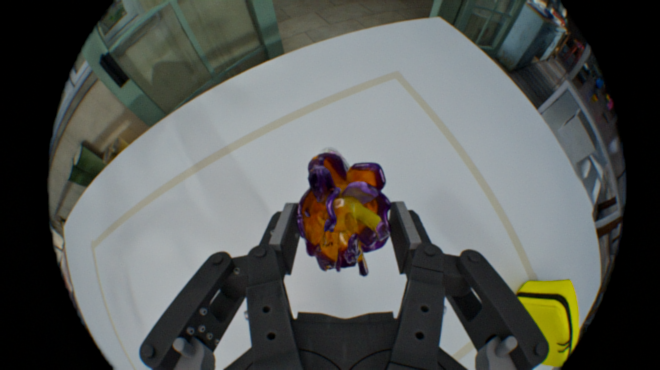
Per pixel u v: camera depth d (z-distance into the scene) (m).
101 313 0.286
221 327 0.068
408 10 2.056
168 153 0.445
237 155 0.436
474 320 0.062
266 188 0.411
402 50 0.546
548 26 0.986
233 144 0.445
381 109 0.470
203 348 0.050
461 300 0.077
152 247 0.368
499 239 0.367
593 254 0.321
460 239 0.371
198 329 0.056
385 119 0.460
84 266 0.329
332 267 0.122
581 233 0.352
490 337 0.054
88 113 0.510
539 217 0.377
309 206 0.130
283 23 1.945
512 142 0.444
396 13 2.014
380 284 0.350
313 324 0.057
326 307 0.338
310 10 2.035
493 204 0.392
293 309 0.337
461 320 0.071
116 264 0.347
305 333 0.054
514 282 0.334
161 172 0.428
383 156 0.430
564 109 1.311
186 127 0.468
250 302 0.057
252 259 0.080
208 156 0.437
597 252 0.319
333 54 0.537
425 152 0.433
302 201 0.116
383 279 0.353
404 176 0.415
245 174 0.421
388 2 2.121
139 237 0.374
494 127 0.457
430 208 0.393
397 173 0.418
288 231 0.099
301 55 0.539
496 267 0.349
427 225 0.383
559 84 1.780
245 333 0.319
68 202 0.654
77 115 0.446
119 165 0.440
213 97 0.497
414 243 0.087
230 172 0.423
